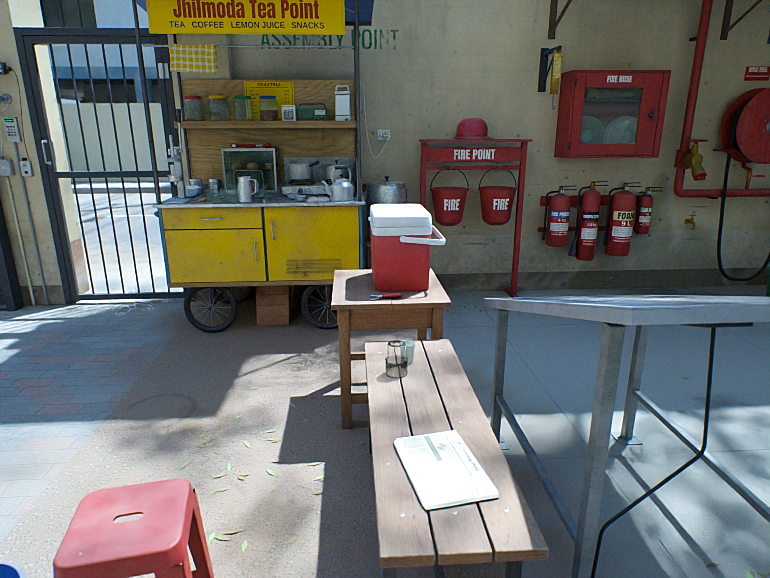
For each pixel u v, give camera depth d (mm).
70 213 4163
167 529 1153
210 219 3187
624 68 3905
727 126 3995
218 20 2905
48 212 3855
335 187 3255
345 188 3254
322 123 3575
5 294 3875
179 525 1162
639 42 3858
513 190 3800
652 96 3744
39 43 3543
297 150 3801
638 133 3814
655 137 3830
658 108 3771
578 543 1366
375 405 1664
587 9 3771
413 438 1464
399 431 1520
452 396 1718
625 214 4002
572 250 4152
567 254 4303
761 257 4416
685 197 4088
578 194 4042
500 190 3759
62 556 1080
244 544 1701
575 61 3869
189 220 3219
